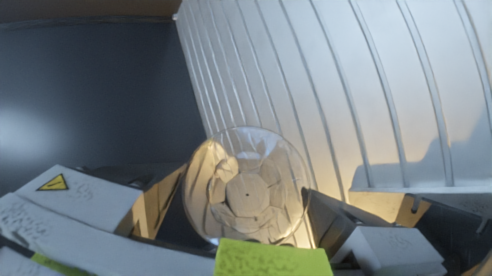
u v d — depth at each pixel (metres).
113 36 0.576
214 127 0.670
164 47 0.692
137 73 0.618
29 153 0.389
